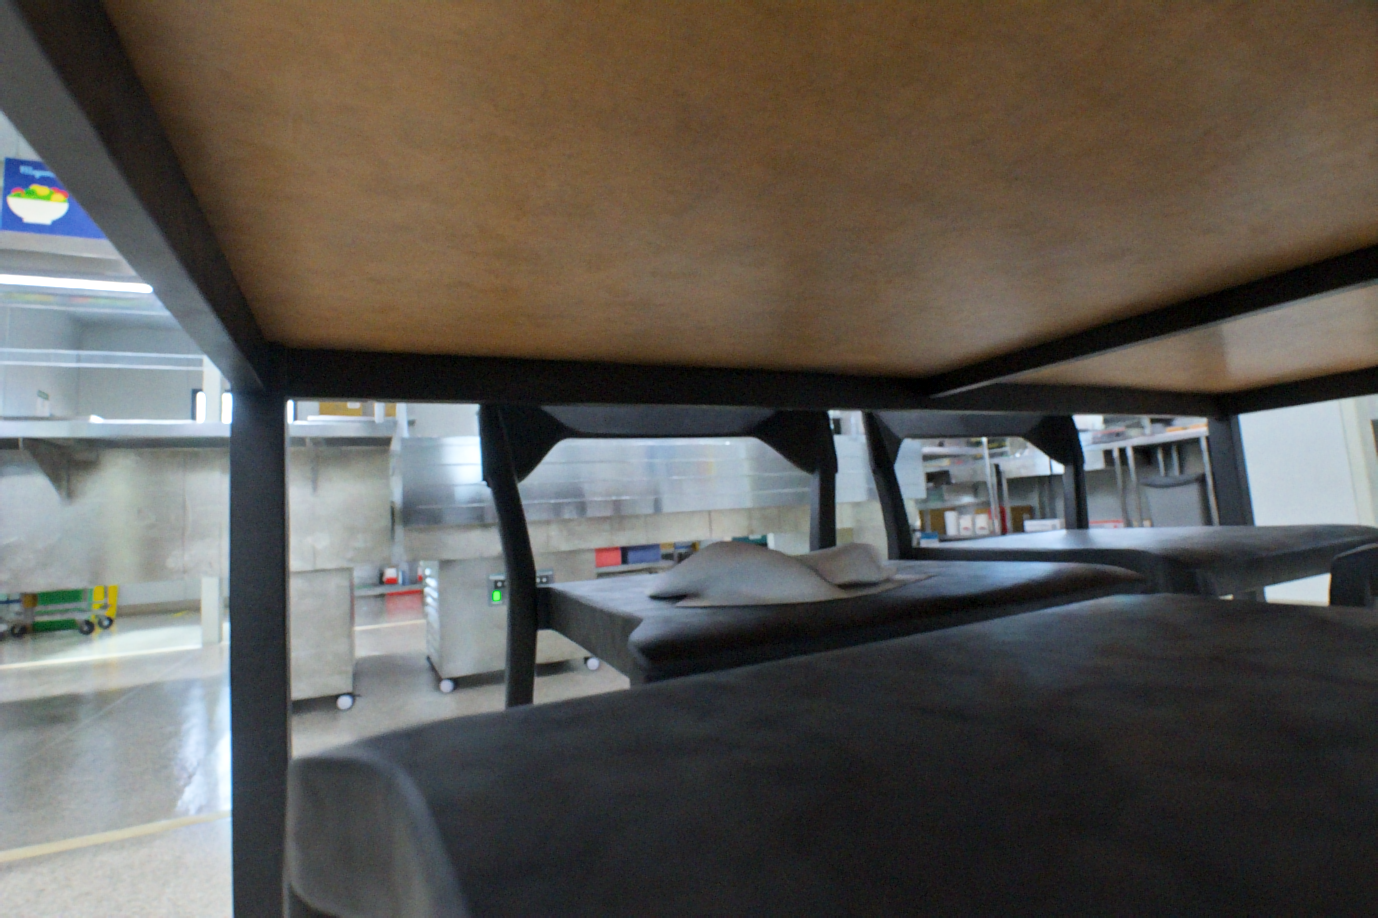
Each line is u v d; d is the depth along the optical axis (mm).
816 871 114
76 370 5854
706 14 253
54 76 191
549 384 746
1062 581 514
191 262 342
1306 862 107
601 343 700
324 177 347
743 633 384
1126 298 660
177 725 1966
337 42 253
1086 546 785
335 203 374
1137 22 270
